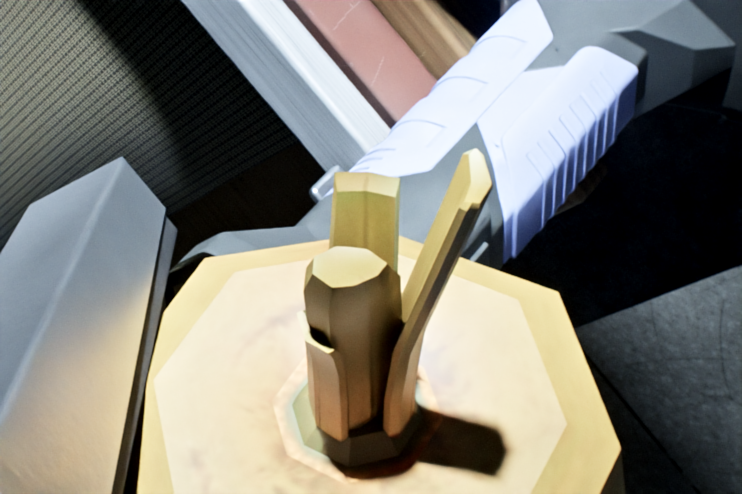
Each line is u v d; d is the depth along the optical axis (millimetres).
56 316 84
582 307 545
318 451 87
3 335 85
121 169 99
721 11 394
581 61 379
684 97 417
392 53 485
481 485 84
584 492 85
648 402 1915
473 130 365
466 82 380
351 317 78
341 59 478
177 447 87
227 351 92
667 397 1886
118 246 94
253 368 91
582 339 1925
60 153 616
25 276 91
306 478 86
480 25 486
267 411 89
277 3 470
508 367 90
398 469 86
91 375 84
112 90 565
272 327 93
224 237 335
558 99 371
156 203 101
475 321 92
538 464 85
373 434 87
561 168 368
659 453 1960
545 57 383
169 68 535
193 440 88
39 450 77
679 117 464
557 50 385
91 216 93
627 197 499
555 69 379
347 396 84
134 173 100
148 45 534
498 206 353
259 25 466
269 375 91
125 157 594
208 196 617
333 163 483
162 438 88
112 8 534
